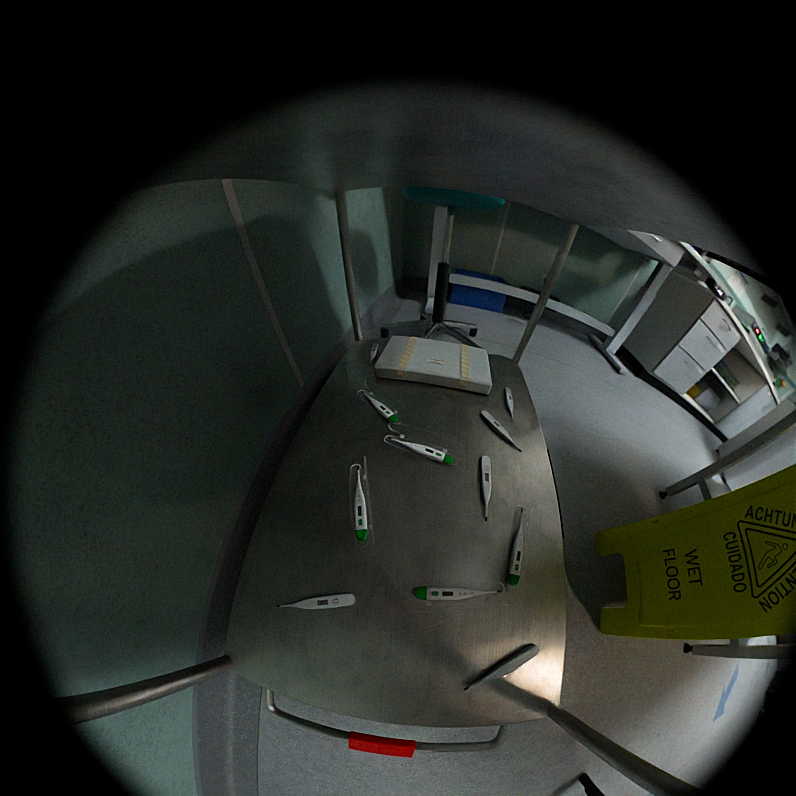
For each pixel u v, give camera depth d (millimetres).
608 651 305
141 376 110
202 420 219
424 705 186
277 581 245
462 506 309
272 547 265
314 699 179
